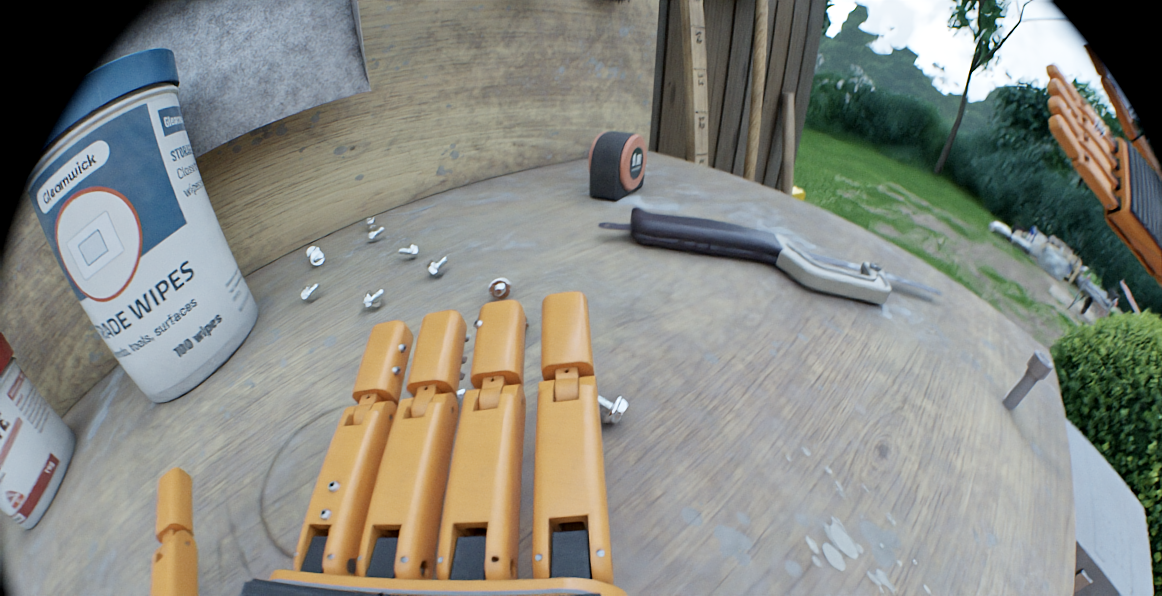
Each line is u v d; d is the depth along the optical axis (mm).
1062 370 1175
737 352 195
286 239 286
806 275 236
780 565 121
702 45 440
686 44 434
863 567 119
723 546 127
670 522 133
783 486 143
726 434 159
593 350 192
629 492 141
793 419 166
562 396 97
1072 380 1062
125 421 151
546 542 71
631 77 419
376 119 273
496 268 248
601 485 79
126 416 154
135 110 60
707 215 330
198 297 153
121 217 85
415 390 105
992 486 138
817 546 125
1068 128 74
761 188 424
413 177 344
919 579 113
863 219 3131
